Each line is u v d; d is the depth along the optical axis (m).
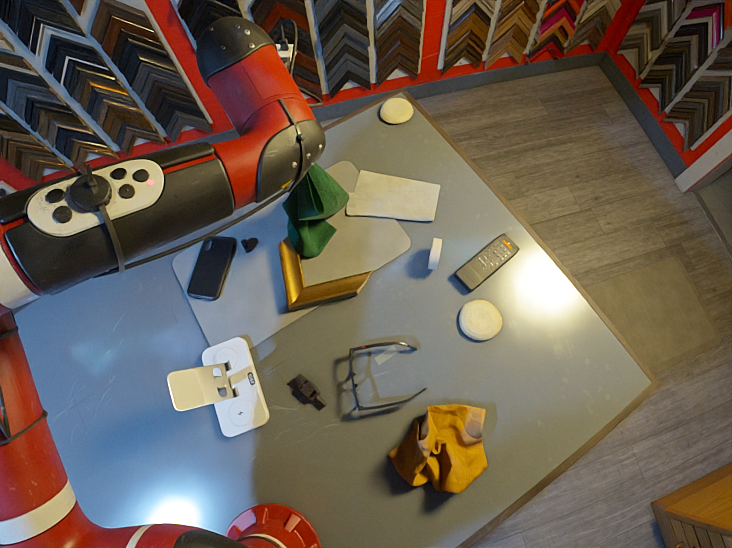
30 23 1.158
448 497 0.744
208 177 0.335
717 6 1.416
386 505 0.742
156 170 0.314
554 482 1.497
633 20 1.861
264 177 0.370
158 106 1.697
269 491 0.753
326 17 1.546
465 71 2.092
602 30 1.978
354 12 1.554
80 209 0.283
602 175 2.001
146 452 0.779
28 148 1.633
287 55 0.569
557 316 0.869
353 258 0.922
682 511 1.246
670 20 1.669
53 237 0.274
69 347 0.860
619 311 1.729
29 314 0.891
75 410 0.809
